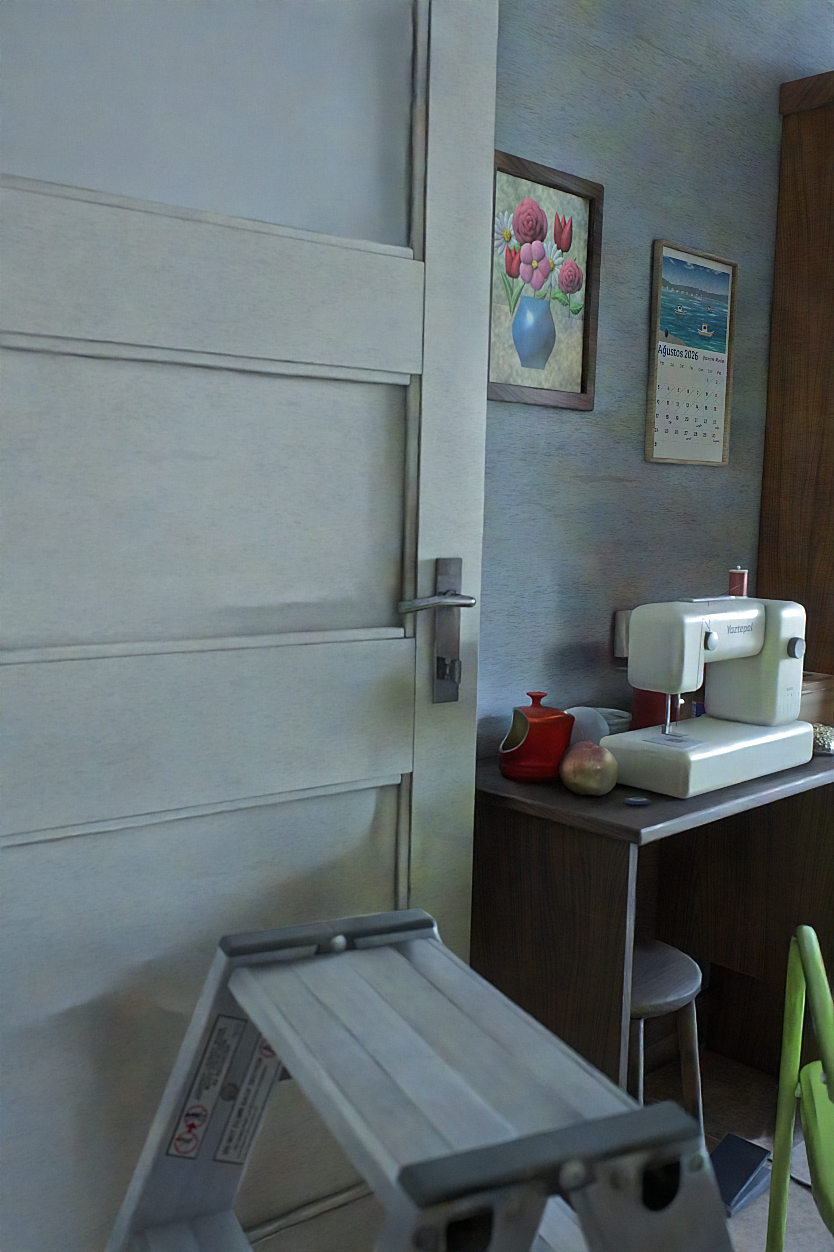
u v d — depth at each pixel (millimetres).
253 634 1401
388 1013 934
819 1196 1394
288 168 1369
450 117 1482
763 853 2122
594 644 2129
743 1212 1934
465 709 1600
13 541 1216
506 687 1968
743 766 1751
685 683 1672
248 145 1335
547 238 1919
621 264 2077
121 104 1241
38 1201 1309
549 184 1895
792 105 2369
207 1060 1018
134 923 1345
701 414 2287
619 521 2147
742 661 1866
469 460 1559
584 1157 707
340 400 1442
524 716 1760
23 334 1191
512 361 1890
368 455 1476
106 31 1223
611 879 1585
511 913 1720
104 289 1233
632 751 1707
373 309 1441
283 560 1416
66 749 1260
